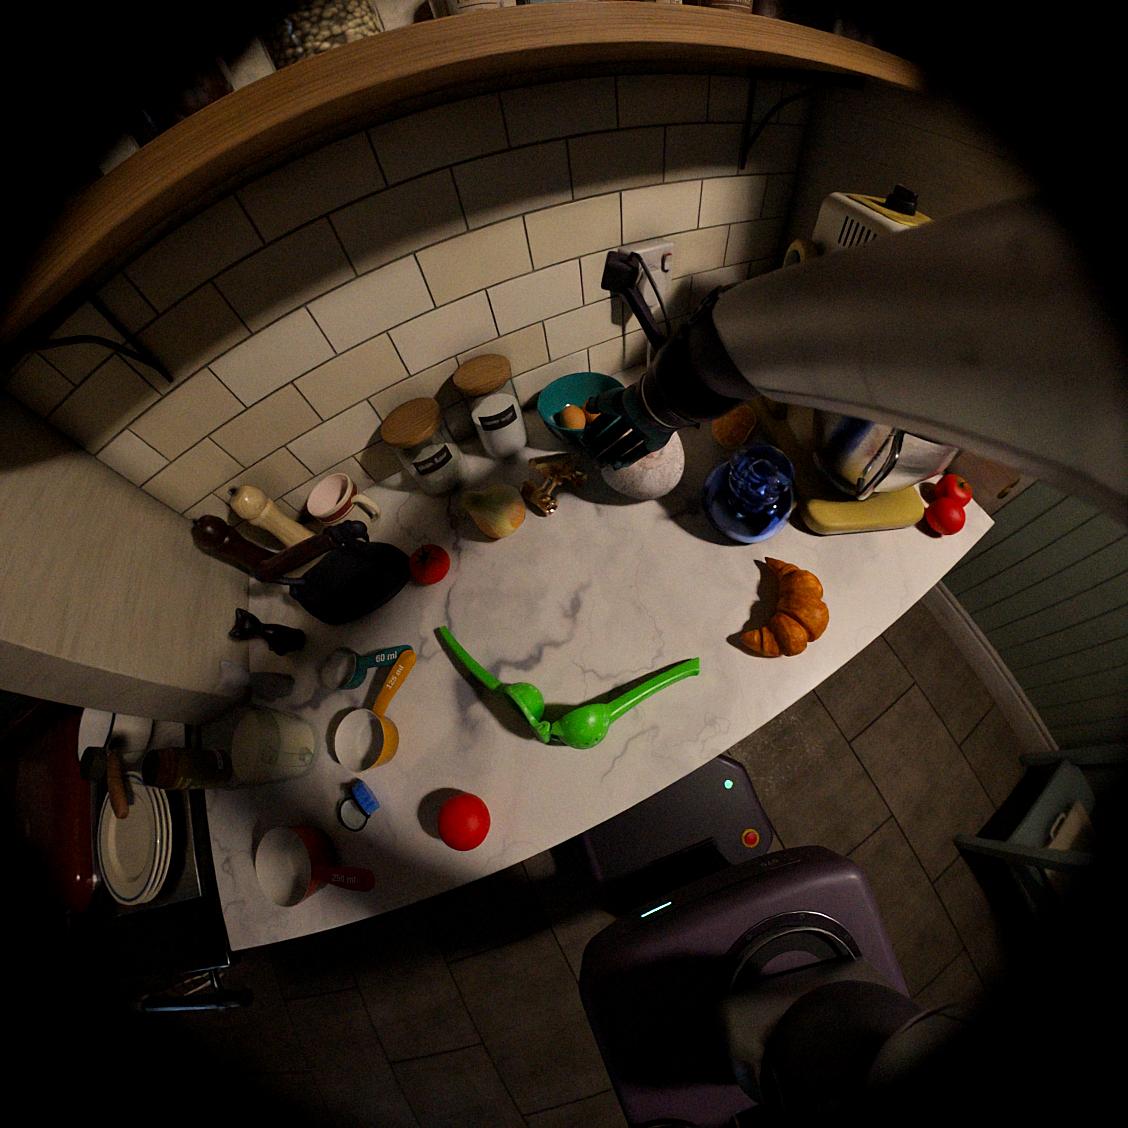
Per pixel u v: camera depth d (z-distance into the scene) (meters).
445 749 0.393
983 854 0.747
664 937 0.229
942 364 0.060
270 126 0.117
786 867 0.252
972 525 0.415
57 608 0.222
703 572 0.450
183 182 0.119
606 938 0.261
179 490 0.415
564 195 0.366
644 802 0.863
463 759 0.385
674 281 0.533
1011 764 0.848
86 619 0.252
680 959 0.217
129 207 0.105
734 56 0.192
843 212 0.285
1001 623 0.888
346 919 0.309
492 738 0.393
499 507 0.456
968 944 0.624
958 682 1.032
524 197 0.352
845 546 0.436
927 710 1.018
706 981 0.205
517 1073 0.690
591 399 0.395
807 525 0.446
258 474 0.473
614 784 0.354
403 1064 0.709
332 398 0.450
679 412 0.261
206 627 0.423
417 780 0.379
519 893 0.980
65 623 0.227
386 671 0.446
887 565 0.414
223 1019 0.744
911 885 0.778
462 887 1.002
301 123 0.141
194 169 0.112
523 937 0.913
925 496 0.450
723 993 0.192
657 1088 0.165
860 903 0.209
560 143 0.312
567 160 0.331
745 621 0.413
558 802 0.353
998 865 0.712
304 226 0.279
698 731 0.366
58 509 0.246
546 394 0.568
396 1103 0.630
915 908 0.739
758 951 0.209
